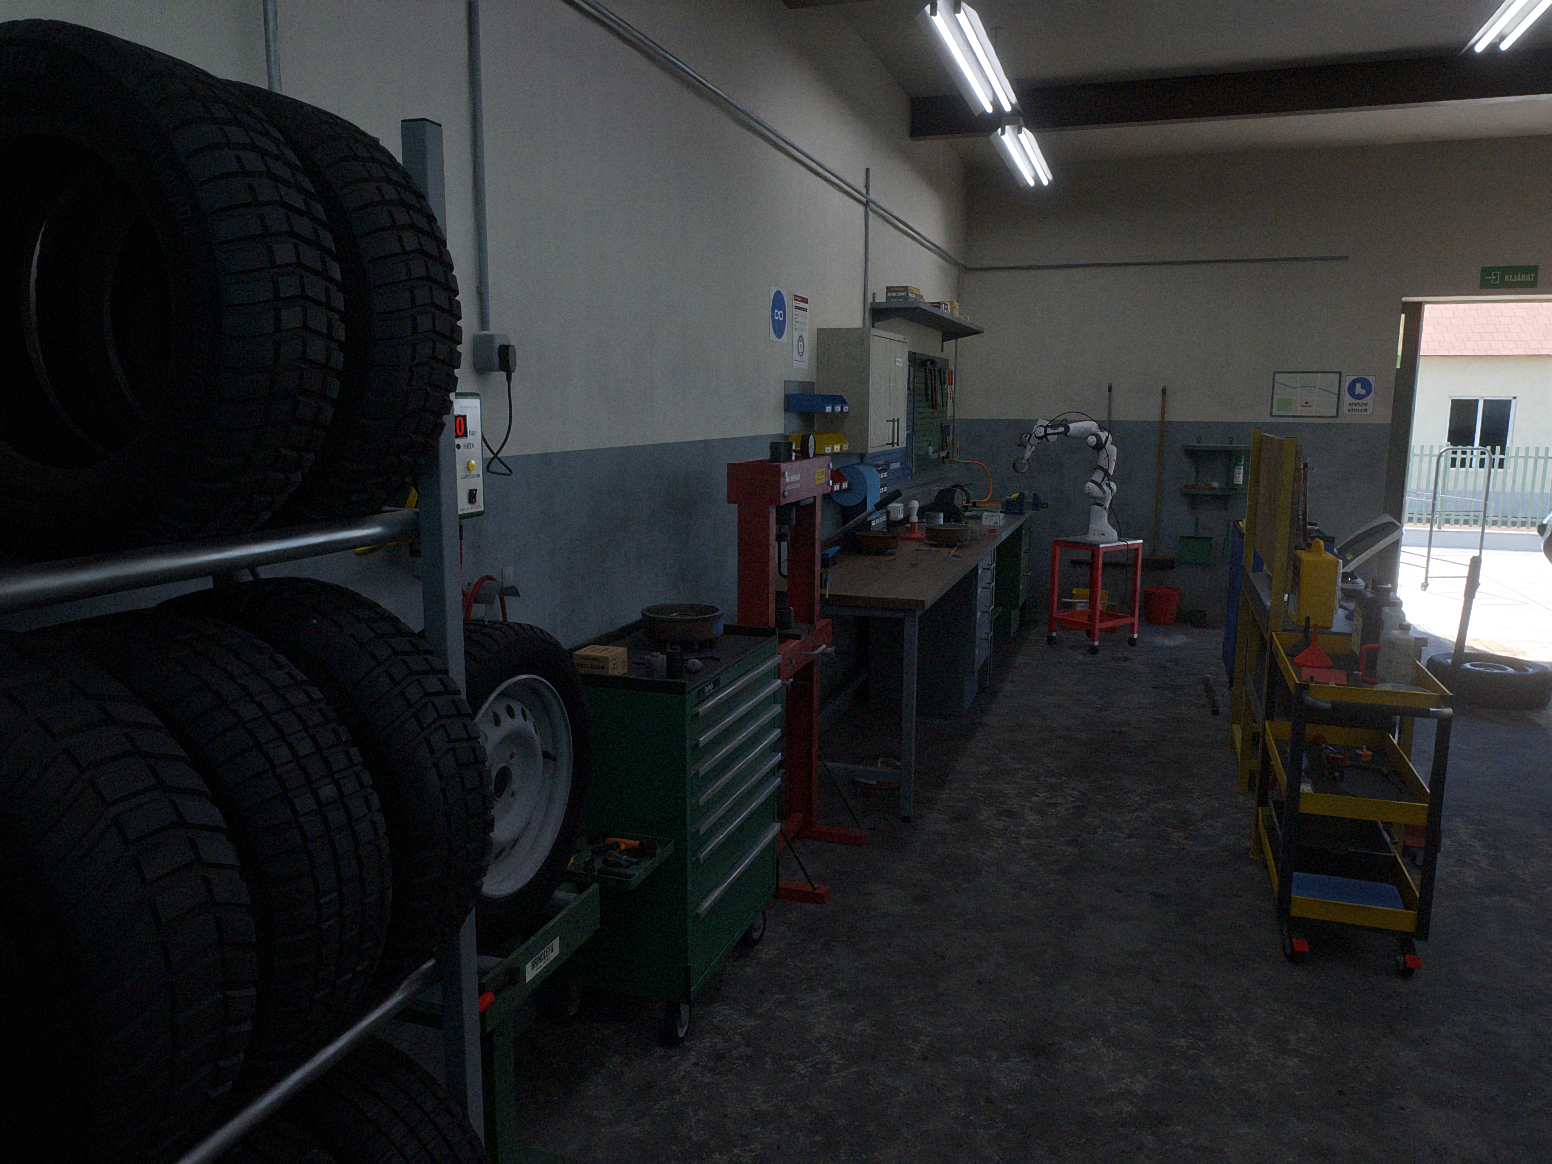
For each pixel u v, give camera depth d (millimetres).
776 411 4566
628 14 3145
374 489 1429
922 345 7292
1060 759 5144
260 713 1240
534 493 2812
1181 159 8047
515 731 2092
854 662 6046
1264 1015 3008
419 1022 1955
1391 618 3429
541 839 2216
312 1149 1453
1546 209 7401
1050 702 6118
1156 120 6155
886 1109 2599
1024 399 8650
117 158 1129
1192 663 7054
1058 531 8721
